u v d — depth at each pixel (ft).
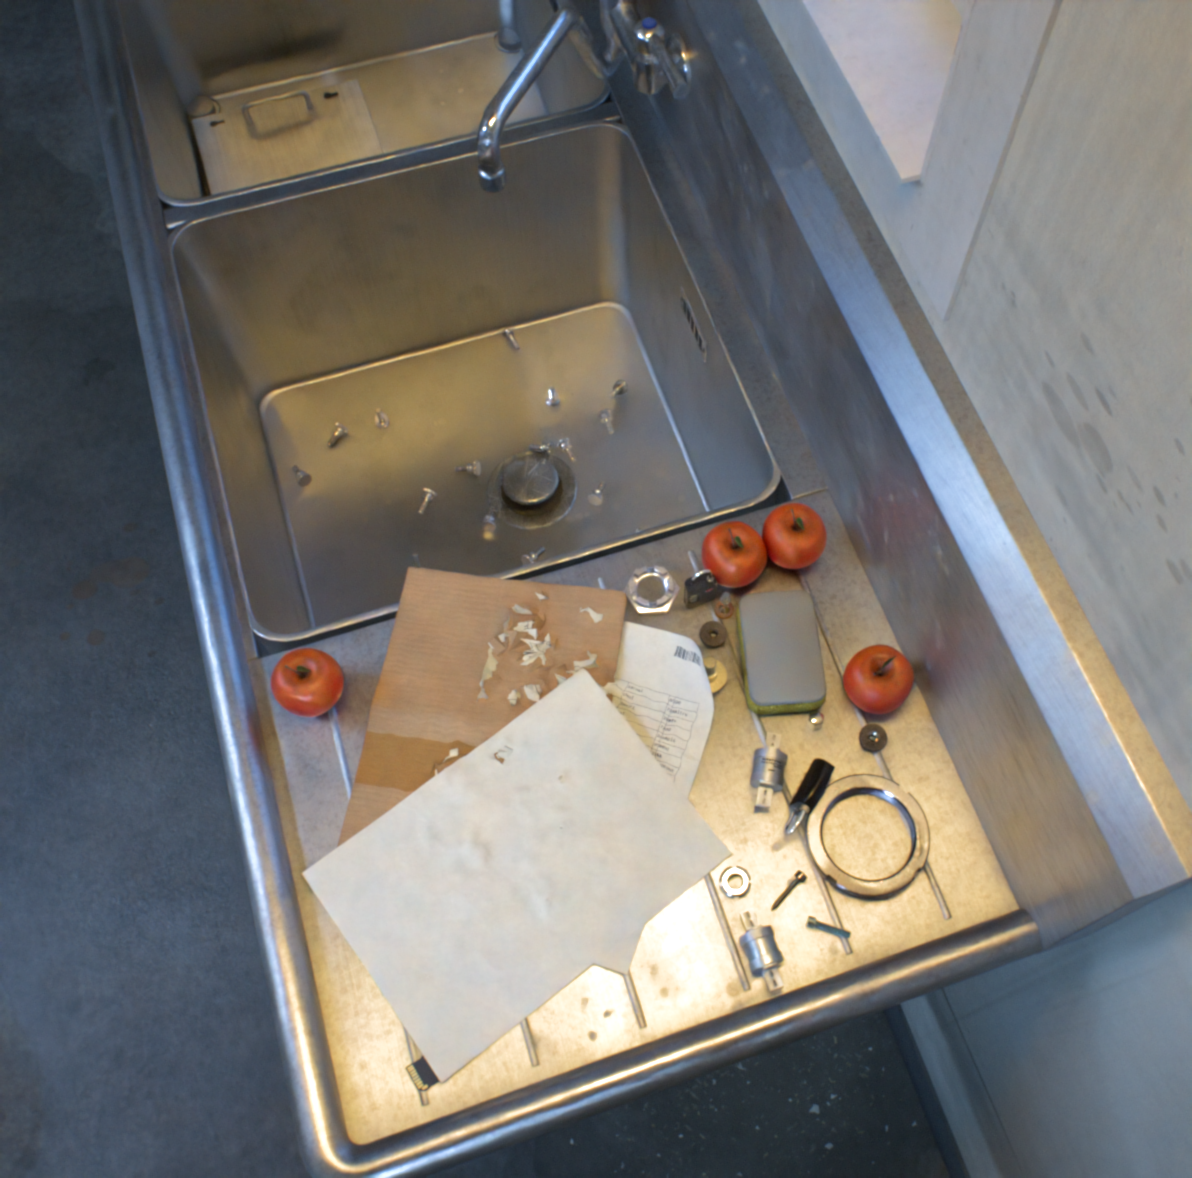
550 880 3.411
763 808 3.530
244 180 5.785
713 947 3.362
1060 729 2.857
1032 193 2.575
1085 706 2.821
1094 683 2.820
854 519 3.809
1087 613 2.883
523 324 5.520
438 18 6.132
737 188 3.969
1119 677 2.825
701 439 4.920
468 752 3.561
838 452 3.768
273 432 5.269
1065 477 2.794
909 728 3.637
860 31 3.214
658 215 4.546
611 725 3.585
